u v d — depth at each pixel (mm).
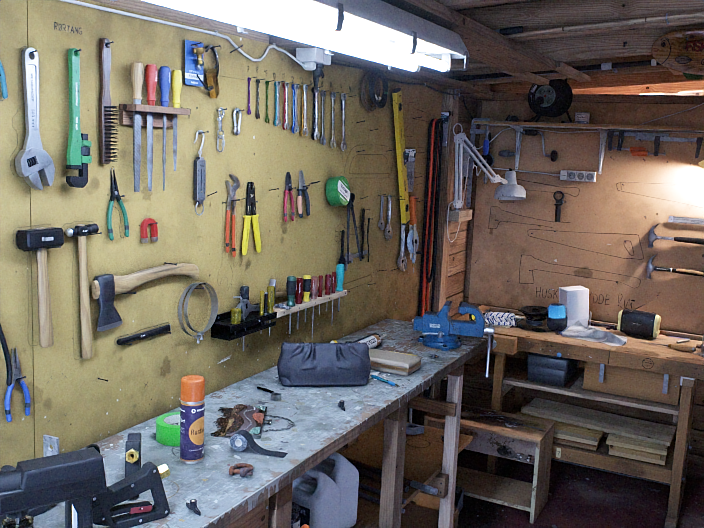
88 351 1859
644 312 4014
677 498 3692
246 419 2082
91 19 1783
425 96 3595
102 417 1955
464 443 3253
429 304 4139
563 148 4384
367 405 2306
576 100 4324
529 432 3710
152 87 1928
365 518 2563
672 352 3752
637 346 3838
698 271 4114
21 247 1655
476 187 4640
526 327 4140
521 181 4514
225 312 2372
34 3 1641
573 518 3758
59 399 1822
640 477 3781
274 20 1459
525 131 4422
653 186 4193
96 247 1874
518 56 2903
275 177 2542
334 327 3033
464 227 4638
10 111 1618
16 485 1325
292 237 2678
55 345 1794
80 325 1856
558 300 4496
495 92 4791
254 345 2540
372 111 3122
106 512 1489
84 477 1388
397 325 3344
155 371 2116
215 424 2098
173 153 2044
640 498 4011
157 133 2020
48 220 1736
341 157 2931
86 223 1837
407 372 2606
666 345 3833
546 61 3187
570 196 4397
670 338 4040
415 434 3313
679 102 4089
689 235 4140
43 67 1679
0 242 1631
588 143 4320
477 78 3923
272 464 1857
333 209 2920
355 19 1727
